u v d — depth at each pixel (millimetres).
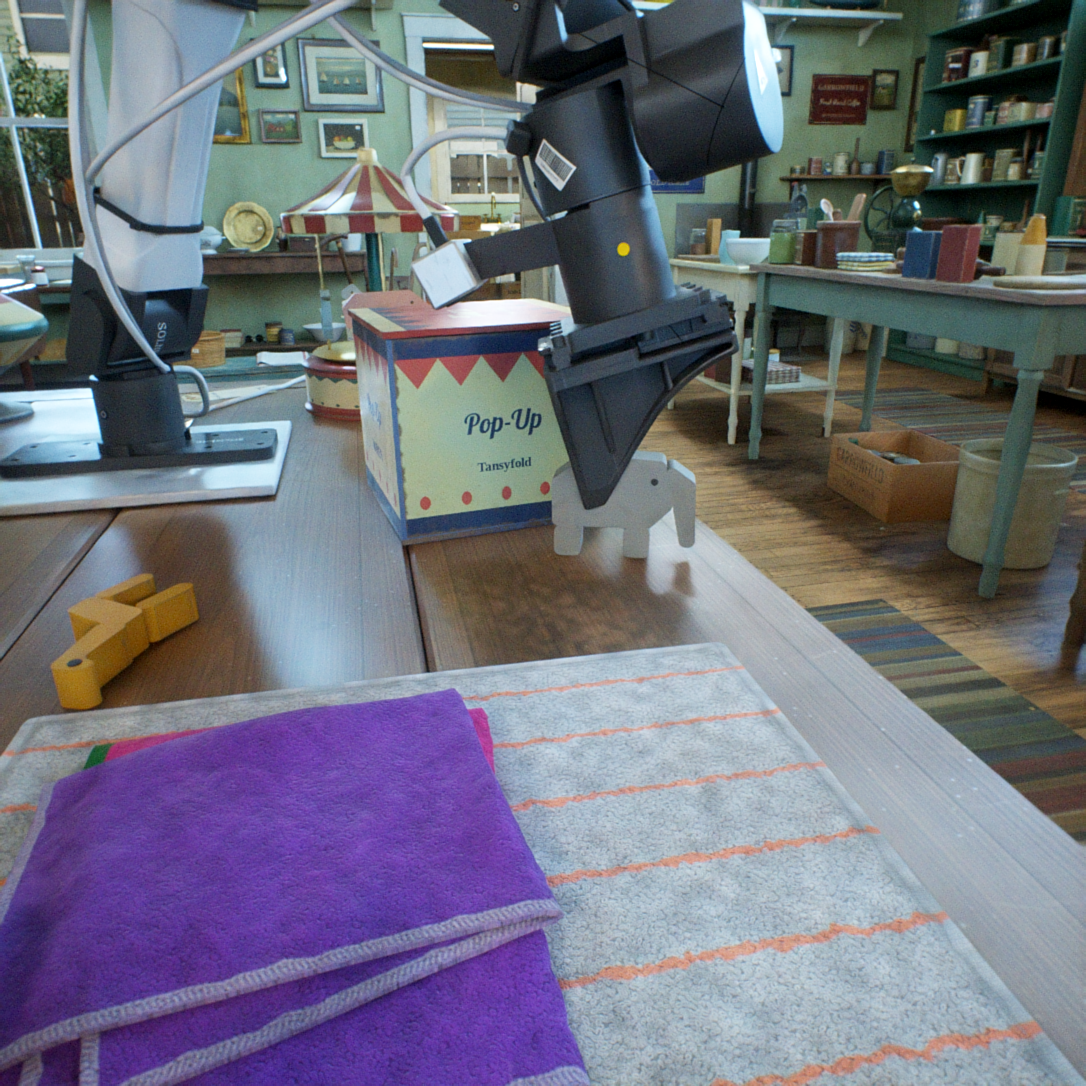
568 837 256
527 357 488
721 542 500
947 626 2002
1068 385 3984
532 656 372
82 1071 176
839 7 5363
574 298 424
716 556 480
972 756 300
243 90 4965
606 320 411
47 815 255
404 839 233
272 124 5063
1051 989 209
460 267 390
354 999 190
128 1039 182
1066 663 1831
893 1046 190
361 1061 180
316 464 674
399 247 5494
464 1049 182
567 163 391
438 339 466
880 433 3012
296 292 5451
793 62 5634
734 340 412
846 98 5792
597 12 386
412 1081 175
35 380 5279
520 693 334
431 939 201
